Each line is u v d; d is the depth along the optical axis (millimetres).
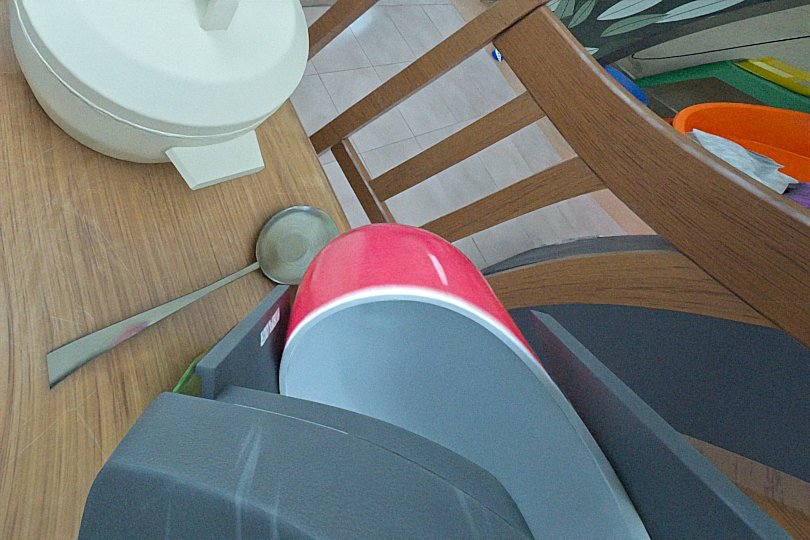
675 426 1069
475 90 2092
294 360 156
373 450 79
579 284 503
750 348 993
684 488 103
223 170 304
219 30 314
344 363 177
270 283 348
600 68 477
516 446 151
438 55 593
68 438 251
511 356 150
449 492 75
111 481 75
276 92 321
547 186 516
